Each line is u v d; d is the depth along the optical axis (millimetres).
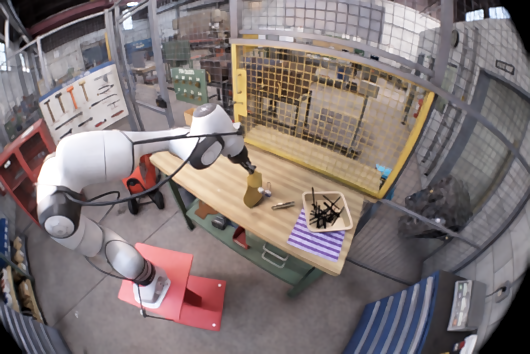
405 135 3306
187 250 1596
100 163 271
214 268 1474
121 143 308
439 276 470
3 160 649
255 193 844
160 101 1704
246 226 810
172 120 1854
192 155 456
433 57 2195
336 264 638
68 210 216
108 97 2130
